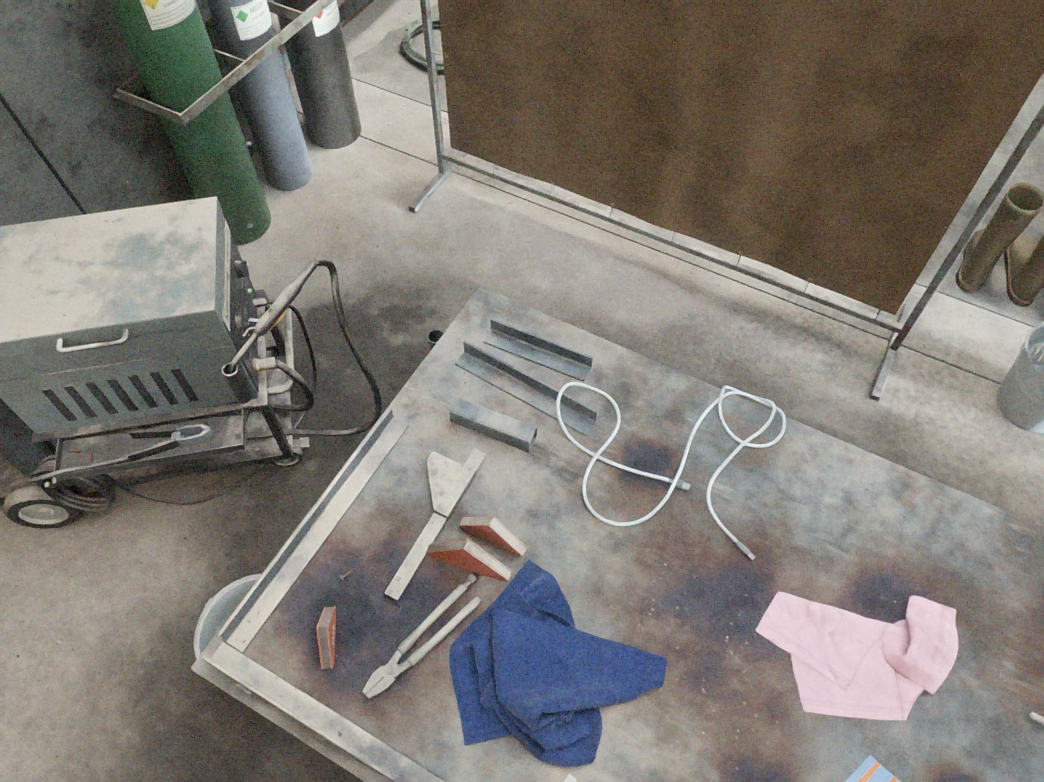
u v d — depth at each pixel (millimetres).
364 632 1290
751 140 2326
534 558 1359
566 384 1506
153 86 2399
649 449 1473
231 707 2065
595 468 1452
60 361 1819
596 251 2933
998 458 2458
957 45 1866
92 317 1762
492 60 2582
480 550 1295
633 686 1233
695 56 2220
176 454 2014
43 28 2202
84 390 1919
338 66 2971
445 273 2876
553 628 1268
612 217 2843
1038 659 1262
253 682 1243
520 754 1190
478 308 1656
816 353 2678
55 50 2260
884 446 2483
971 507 1407
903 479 1438
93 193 2573
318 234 2984
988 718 1215
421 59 3494
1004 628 1290
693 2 2106
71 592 2234
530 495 1423
